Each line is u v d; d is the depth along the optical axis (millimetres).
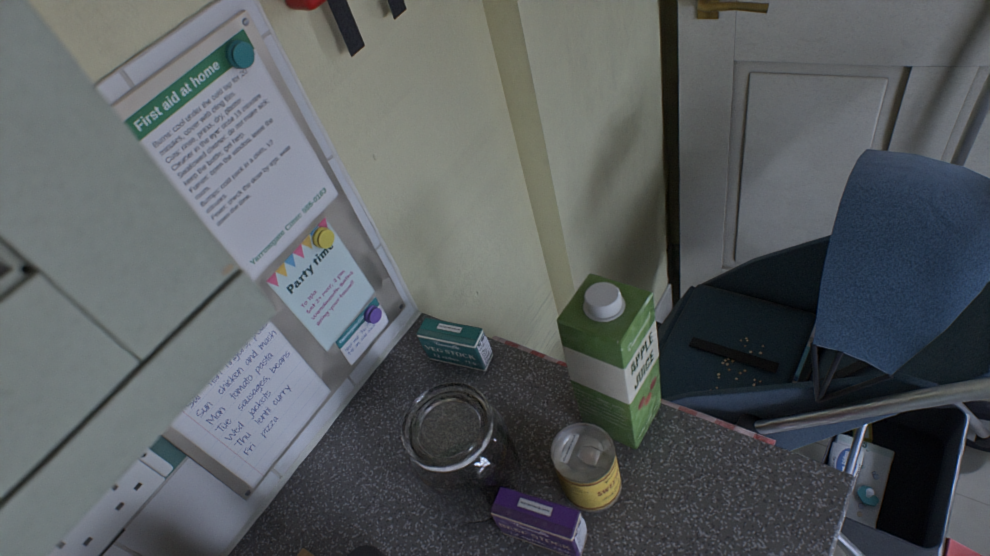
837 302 823
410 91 825
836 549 1421
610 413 695
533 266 1255
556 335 1449
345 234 778
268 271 698
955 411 1289
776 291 1331
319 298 771
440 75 865
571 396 798
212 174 611
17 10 206
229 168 624
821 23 1142
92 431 265
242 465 747
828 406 942
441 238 970
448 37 857
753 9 1119
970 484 1444
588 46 1062
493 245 1105
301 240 724
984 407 1385
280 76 643
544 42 947
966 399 751
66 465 260
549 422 781
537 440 769
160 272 270
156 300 272
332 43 703
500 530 709
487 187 1037
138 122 541
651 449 727
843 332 826
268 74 631
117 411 272
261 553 763
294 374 774
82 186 235
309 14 668
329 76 711
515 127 1045
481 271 1096
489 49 939
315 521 773
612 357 601
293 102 664
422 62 829
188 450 678
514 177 1099
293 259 721
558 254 1246
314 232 734
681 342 1339
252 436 747
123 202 249
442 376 869
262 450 766
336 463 820
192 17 564
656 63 1323
